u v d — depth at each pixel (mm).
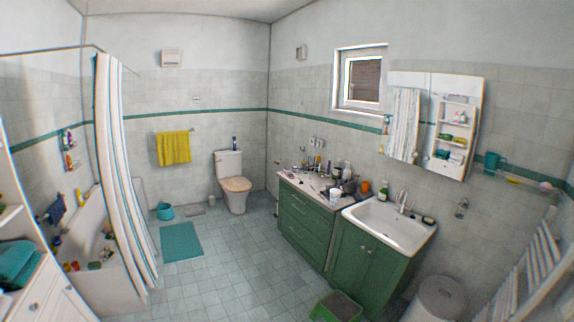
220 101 2706
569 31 332
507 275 636
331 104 1958
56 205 957
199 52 2368
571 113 391
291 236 1985
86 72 1634
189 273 1602
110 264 935
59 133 1198
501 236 710
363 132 1657
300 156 2506
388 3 1198
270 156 3203
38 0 664
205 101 2596
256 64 2835
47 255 543
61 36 1066
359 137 1702
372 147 1593
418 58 1125
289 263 1873
